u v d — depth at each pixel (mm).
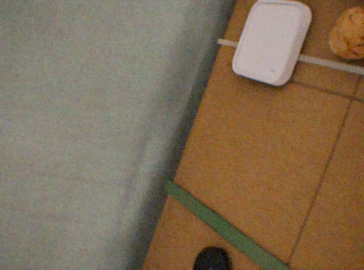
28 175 636
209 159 592
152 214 744
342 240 409
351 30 408
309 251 435
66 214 677
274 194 489
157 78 688
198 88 724
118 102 670
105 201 700
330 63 463
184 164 634
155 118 704
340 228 413
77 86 637
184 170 630
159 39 674
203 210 575
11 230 644
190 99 723
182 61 700
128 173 706
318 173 448
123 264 743
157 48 676
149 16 658
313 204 444
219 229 543
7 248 648
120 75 661
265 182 503
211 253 532
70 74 628
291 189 471
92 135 665
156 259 638
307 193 453
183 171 632
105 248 721
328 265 414
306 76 487
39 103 619
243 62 555
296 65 503
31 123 620
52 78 618
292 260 449
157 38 672
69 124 645
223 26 717
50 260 683
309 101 477
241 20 600
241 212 523
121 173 701
